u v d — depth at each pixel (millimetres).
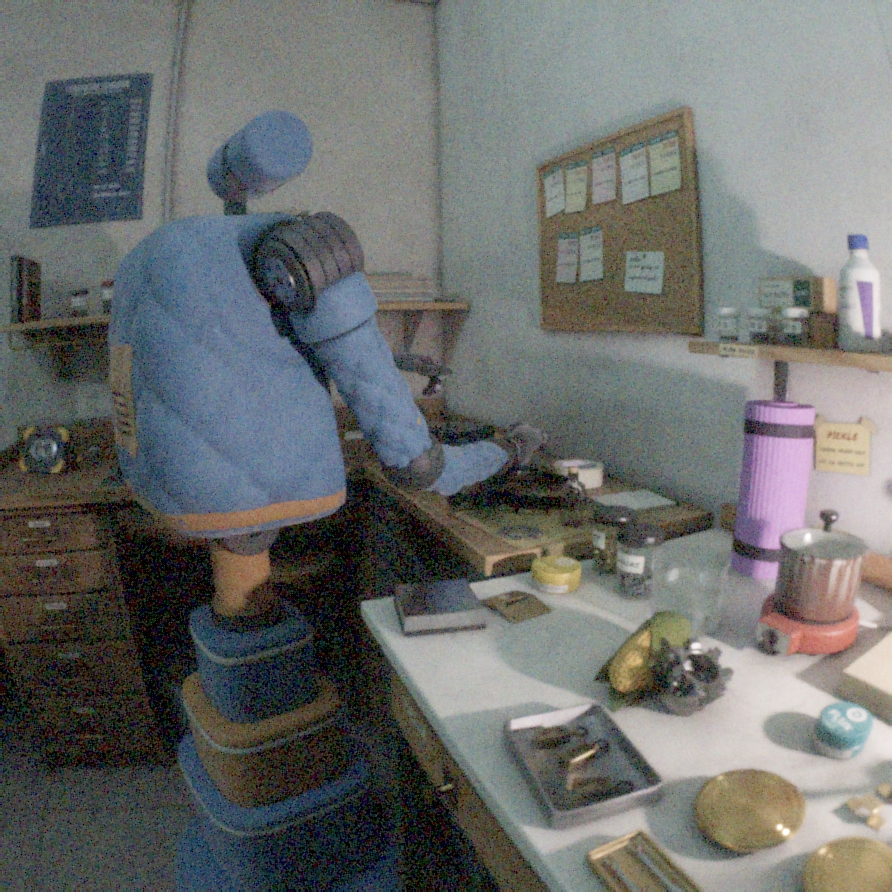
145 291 701
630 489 1213
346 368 748
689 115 972
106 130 1709
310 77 1933
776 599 596
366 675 1852
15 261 1495
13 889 869
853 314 598
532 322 1640
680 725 472
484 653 637
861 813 299
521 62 1524
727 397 1000
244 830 836
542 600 766
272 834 855
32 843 1052
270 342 758
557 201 1436
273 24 1845
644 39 1047
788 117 767
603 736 467
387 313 2174
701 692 456
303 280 666
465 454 981
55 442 1482
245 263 721
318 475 824
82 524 1347
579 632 672
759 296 822
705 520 1032
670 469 1161
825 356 616
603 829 357
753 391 939
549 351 1571
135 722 1452
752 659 564
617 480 1290
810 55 686
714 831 316
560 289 1473
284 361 770
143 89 1728
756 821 315
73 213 1719
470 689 566
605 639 650
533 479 1244
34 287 1590
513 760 448
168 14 1697
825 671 509
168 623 2036
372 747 1693
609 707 517
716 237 979
